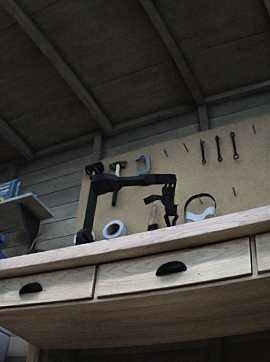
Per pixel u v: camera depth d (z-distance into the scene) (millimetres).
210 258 1141
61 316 1506
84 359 1927
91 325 1531
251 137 1886
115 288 1303
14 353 2209
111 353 1856
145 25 1970
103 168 2455
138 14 1923
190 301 1212
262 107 2002
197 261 1165
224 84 2141
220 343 1500
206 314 1275
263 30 1746
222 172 1908
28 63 2371
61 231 2501
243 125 1957
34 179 2939
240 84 2102
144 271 1269
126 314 1382
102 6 1936
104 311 1393
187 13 1830
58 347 1856
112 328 1522
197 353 1588
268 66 1926
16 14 2015
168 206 1529
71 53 2246
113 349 1861
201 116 2209
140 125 2540
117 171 2328
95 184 1784
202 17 1820
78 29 2096
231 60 1987
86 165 2489
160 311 1314
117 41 2105
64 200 2632
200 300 1195
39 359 1909
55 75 2409
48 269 1514
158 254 1269
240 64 1987
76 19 2042
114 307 1349
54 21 2083
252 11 1676
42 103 2624
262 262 1020
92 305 1367
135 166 2312
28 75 2450
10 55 2343
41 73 2417
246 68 1995
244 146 1891
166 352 1685
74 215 2506
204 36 1916
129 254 1316
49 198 2731
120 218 2181
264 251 1032
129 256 1327
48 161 2953
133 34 2039
